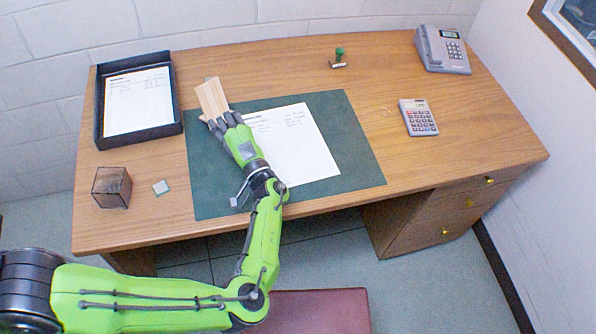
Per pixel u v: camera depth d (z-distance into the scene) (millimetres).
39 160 1502
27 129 1341
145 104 1109
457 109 1235
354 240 1739
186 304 535
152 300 504
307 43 1361
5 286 381
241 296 595
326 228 1763
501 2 1356
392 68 1324
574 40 1083
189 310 535
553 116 1227
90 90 1137
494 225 1658
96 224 875
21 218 1608
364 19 1406
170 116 1089
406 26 1487
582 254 1161
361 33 1433
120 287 478
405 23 1472
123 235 868
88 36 1125
